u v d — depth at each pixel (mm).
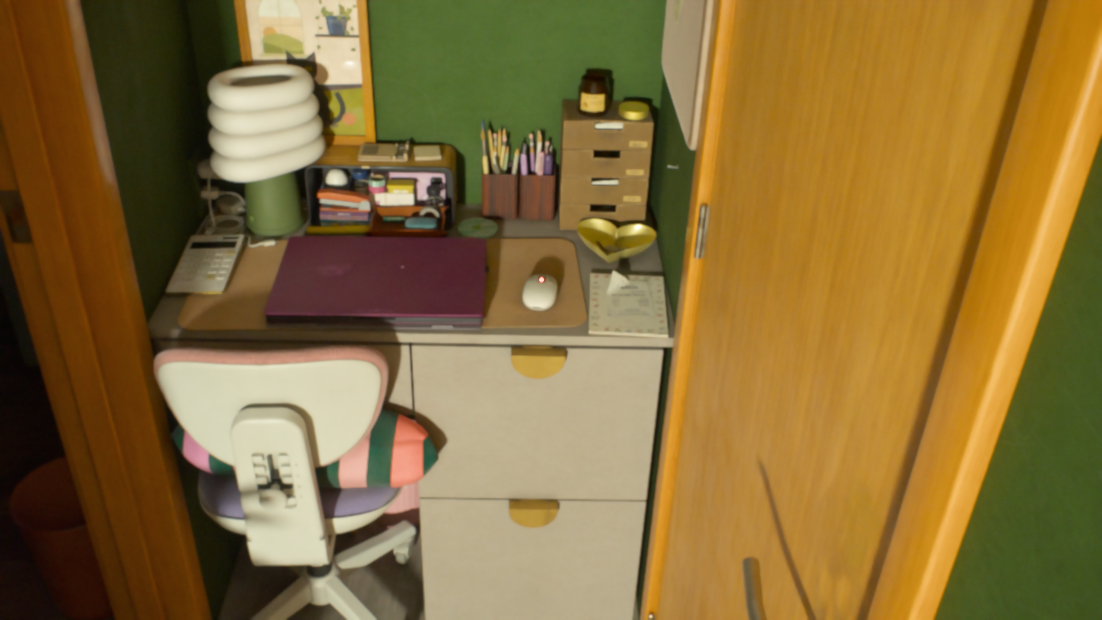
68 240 1526
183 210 1910
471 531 1986
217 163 1860
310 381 1600
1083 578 488
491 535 1993
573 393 1808
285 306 1735
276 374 1577
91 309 1605
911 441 715
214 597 2148
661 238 1975
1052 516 519
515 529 1985
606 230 2021
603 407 1826
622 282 1873
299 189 2112
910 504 670
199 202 1976
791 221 1043
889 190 767
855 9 851
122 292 1589
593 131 1935
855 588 825
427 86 1998
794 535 1009
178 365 1578
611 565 2044
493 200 2057
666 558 1845
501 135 2056
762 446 1147
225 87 1801
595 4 1917
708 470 1464
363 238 1922
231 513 1813
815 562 936
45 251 1529
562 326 1761
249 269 1883
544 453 1882
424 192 2091
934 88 685
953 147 653
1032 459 541
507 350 1756
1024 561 547
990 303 561
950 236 656
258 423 1583
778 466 1076
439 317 1738
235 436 1597
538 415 1834
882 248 780
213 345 1739
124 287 1588
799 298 1008
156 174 1762
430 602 2093
